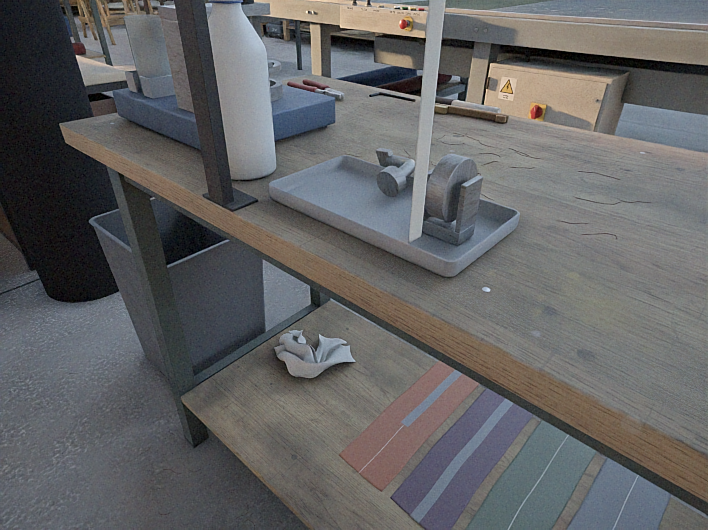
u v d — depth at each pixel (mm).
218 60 533
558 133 794
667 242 489
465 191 439
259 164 607
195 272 1145
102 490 1153
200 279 1165
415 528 883
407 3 2658
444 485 954
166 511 1110
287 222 519
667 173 647
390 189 560
